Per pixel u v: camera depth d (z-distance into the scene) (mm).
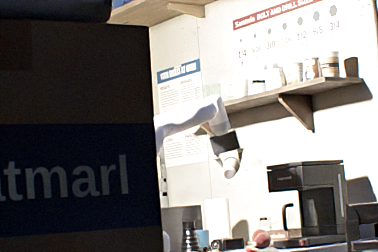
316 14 3908
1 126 1066
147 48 1199
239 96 4101
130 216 1153
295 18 4020
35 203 1078
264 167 4208
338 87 3770
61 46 1125
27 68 1094
